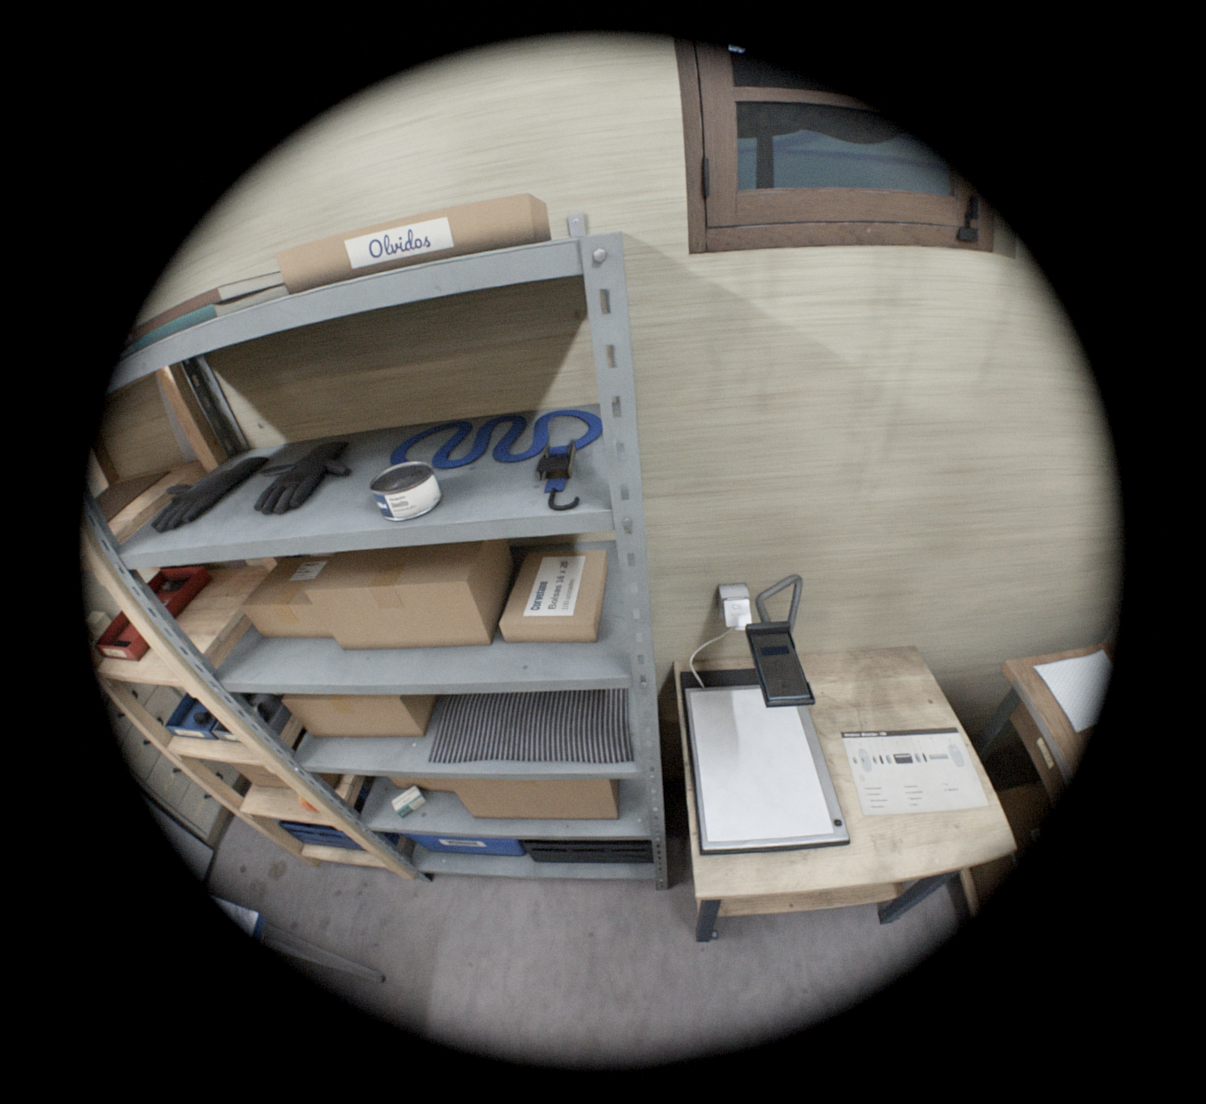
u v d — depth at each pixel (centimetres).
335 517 60.9
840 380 81.0
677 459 92.2
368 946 134.4
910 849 82.3
